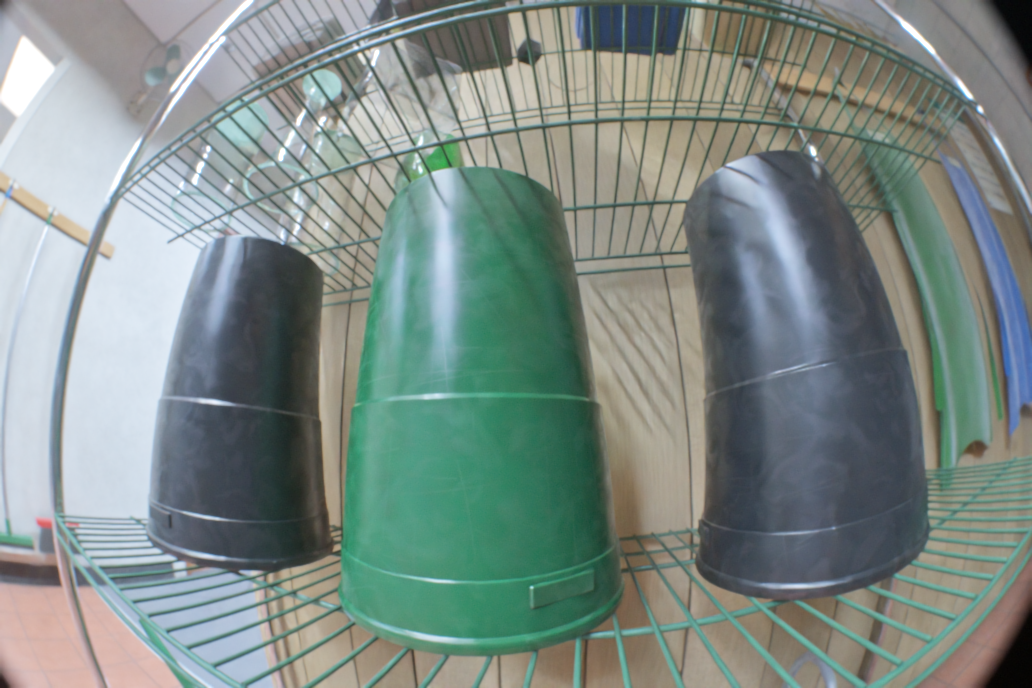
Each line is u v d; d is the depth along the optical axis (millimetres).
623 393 531
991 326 323
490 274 262
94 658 121
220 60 1332
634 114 676
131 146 1069
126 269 1160
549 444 229
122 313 1143
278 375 353
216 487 269
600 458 259
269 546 282
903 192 445
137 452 1146
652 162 632
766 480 208
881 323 179
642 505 479
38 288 655
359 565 212
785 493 191
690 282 555
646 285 569
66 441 754
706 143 625
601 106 698
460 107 779
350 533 233
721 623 390
